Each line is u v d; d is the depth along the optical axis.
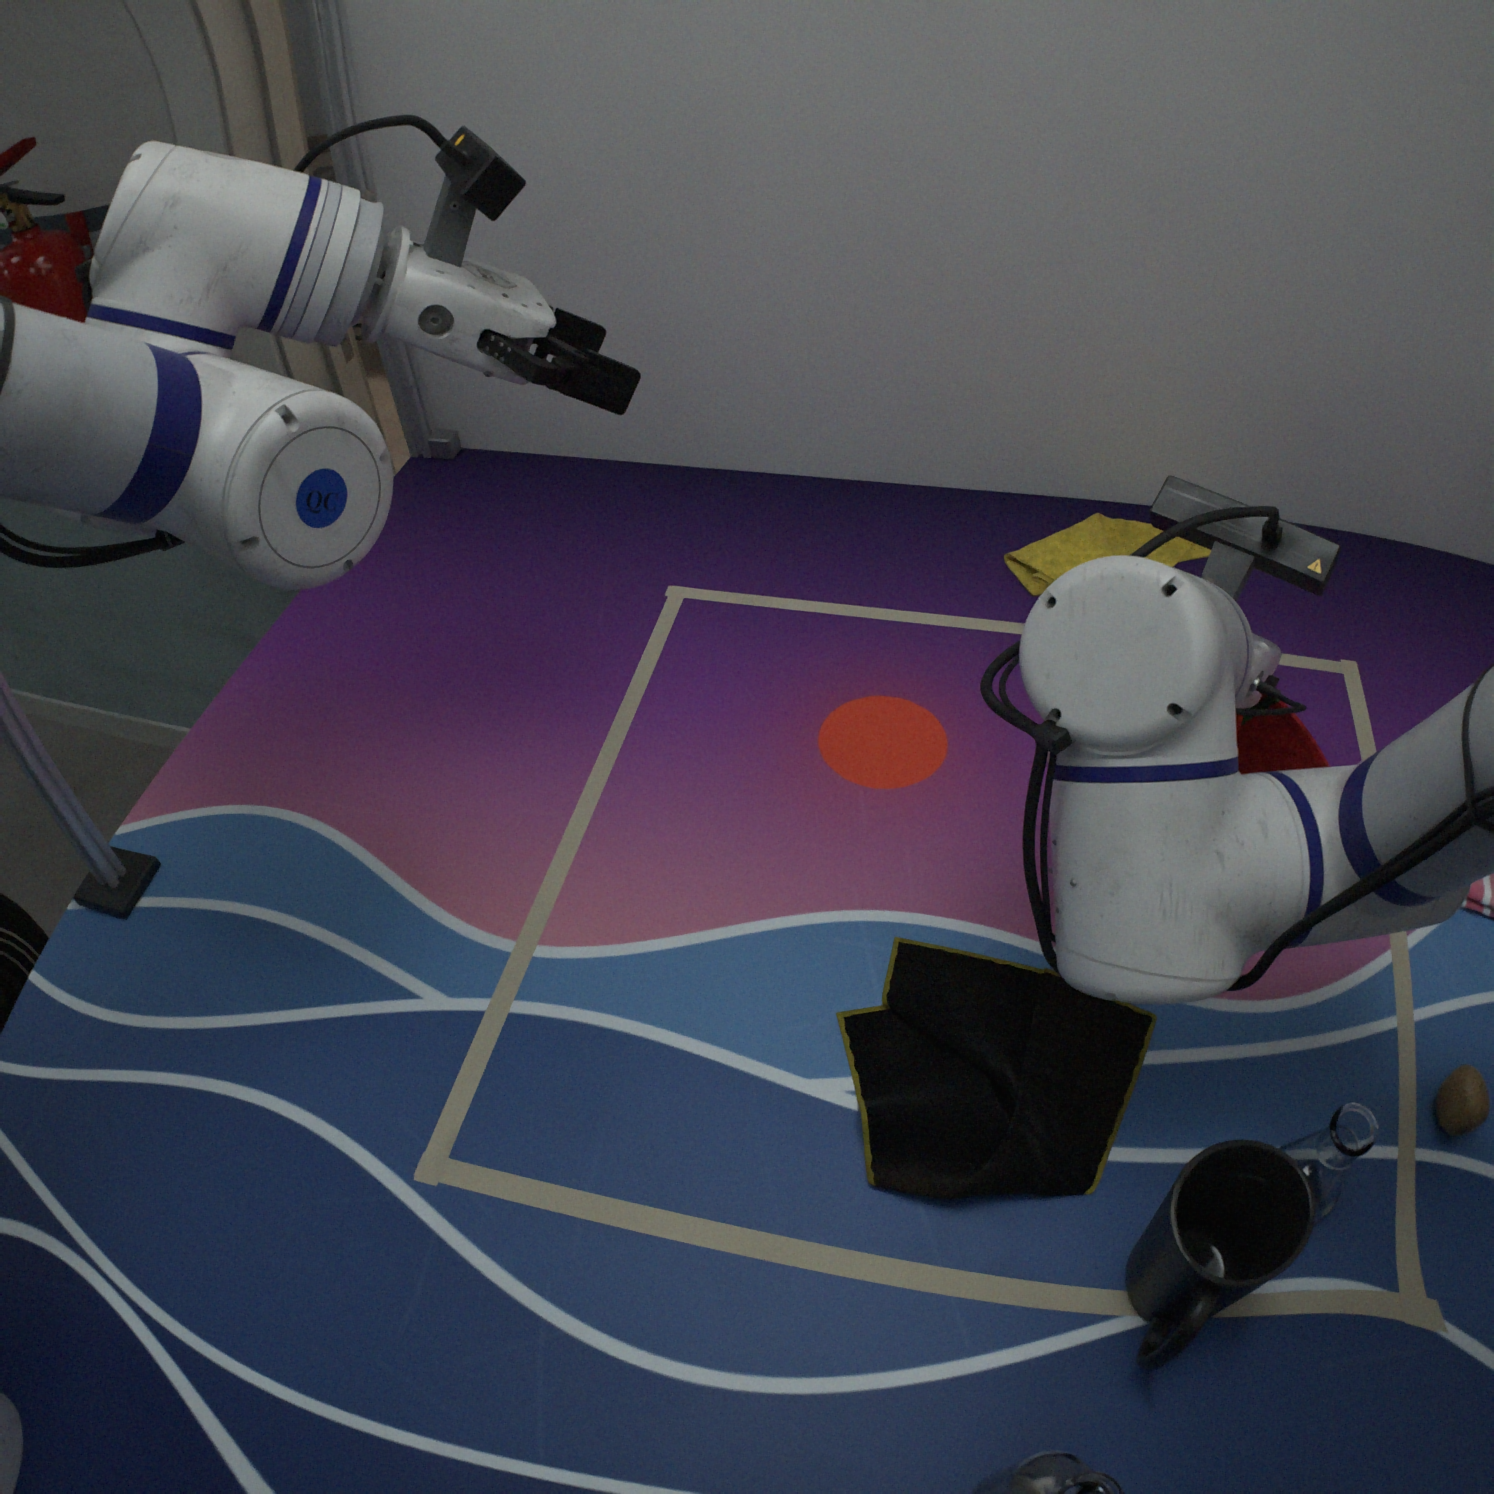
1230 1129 0.649
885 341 1.075
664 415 1.199
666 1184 0.650
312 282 0.565
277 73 1.175
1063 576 0.527
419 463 1.279
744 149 0.965
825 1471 0.520
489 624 1.052
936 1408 0.544
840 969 0.752
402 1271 0.616
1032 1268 0.599
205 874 0.843
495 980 0.761
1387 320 0.903
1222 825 0.520
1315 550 0.629
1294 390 0.998
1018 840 0.825
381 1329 0.588
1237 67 0.771
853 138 0.934
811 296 1.058
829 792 0.871
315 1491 0.504
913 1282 0.599
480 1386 0.563
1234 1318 0.555
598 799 0.879
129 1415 0.533
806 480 1.207
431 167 1.040
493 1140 0.676
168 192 0.501
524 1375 0.569
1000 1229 0.618
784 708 0.945
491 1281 0.611
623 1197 0.646
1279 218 0.871
